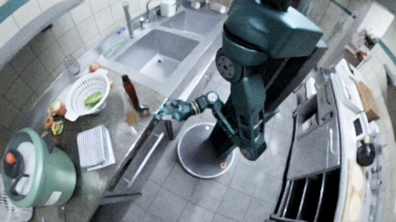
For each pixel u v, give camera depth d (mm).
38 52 476
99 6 705
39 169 268
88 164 480
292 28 196
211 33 1147
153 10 1187
